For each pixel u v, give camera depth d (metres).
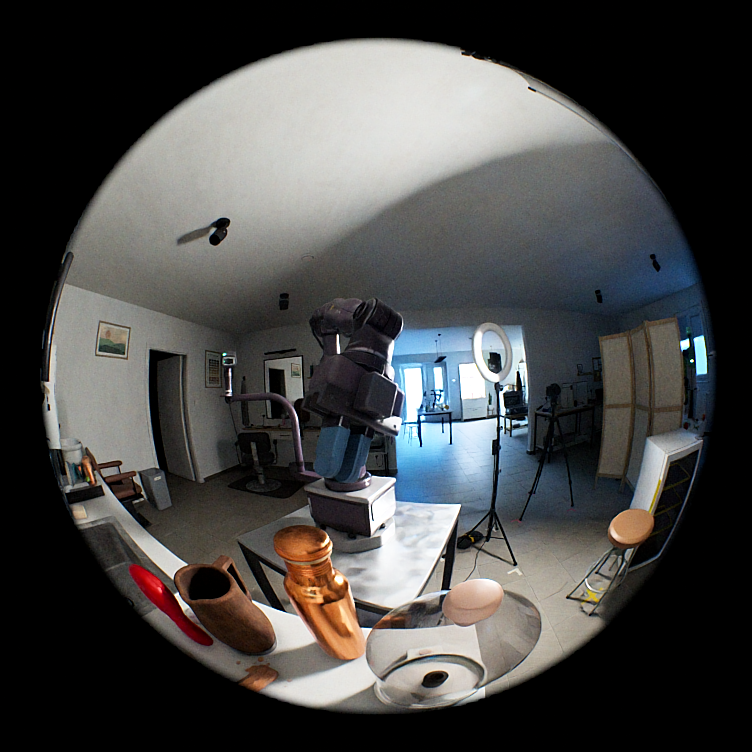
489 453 4.165
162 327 2.284
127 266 0.954
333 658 0.140
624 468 1.249
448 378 9.001
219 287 2.148
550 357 3.559
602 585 0.346
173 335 2.539
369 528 0.550
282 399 0.787
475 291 3.032
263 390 4.125
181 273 1.573
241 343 4.231
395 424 0.268
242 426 4.159
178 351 2.656
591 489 1.631
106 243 0.480
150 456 1.851
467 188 1.110
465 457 4.187
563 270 2.016
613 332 3.320
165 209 0.704
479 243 1.816
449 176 1.017
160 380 2.898
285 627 0.204
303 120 0.518
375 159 0.896
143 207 0.529
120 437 1.362
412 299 3.366
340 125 0.603
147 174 0.299
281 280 2.359
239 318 3.313
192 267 1.563
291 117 0.474
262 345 4.166
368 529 0.551
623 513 0.505
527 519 1.665
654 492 0.372
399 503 0.862
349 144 0.757
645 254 0.867
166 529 1.228
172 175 0.470
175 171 0.457
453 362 9.003
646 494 0.468
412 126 0.626
